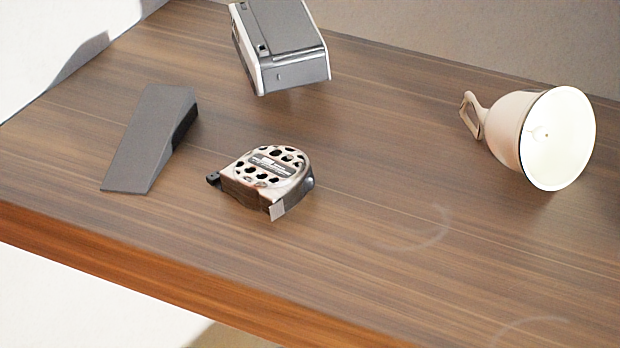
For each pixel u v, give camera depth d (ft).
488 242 4.160
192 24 5.214
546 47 6.805
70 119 4.842
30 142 4.766
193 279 4.234
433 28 6.291
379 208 4.325
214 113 4.783
